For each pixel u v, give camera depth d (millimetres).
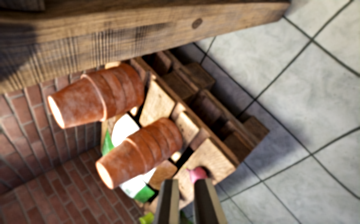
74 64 222
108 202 1582
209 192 85
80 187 1572
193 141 800
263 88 785
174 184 94
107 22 211
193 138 777
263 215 1058
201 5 303
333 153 685
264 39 709
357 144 624
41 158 1362
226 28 423
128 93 810
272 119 810
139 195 1306
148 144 706
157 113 868
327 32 566
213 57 890
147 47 289
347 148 647
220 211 70
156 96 821
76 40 201
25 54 172
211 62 907
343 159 668
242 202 1137
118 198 1628
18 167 1247
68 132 1365
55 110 706
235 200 1174
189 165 850
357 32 529
